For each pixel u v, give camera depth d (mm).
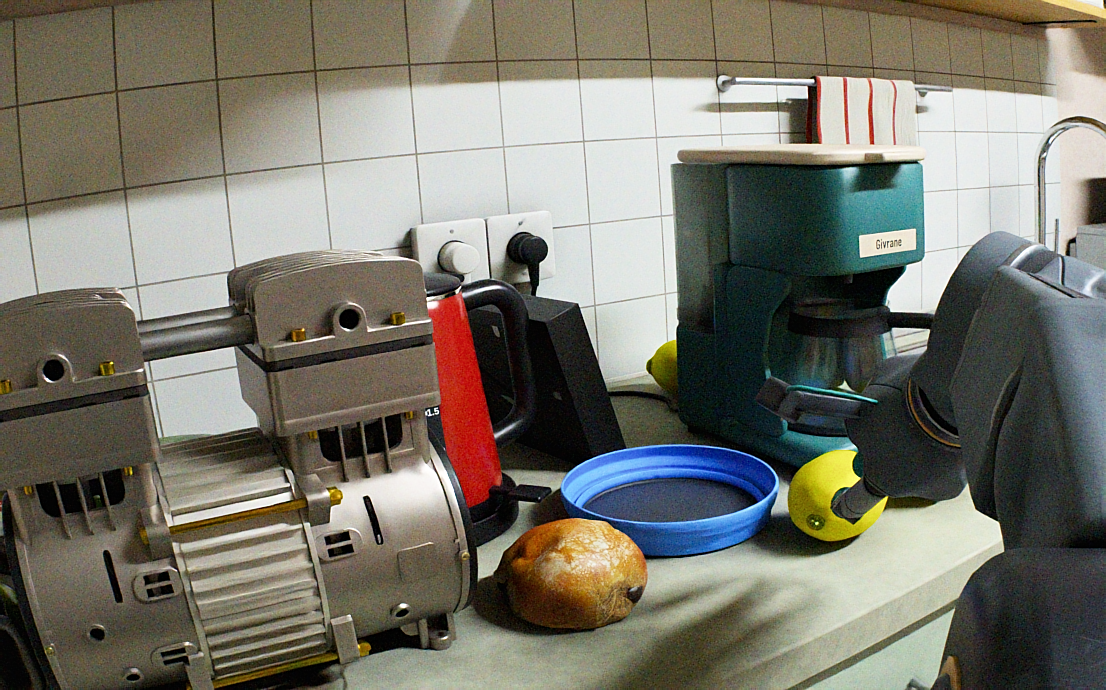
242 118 911
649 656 551
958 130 1449
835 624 563
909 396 447
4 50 773
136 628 457
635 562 611
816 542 687
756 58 1210
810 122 1236
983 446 196
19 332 429
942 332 358
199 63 877
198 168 900
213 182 911
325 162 964
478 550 725
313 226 972
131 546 467
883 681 623
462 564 550
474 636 592
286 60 921
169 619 466
